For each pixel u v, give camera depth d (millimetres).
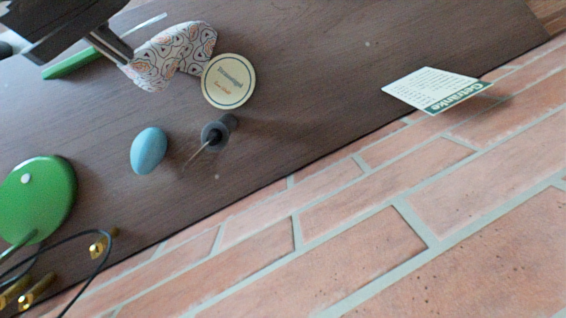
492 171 263
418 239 223
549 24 658
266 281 255
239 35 546
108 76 523
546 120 301
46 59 268
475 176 267
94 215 455
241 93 490
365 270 218
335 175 398
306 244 284
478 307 160
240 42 542
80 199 462
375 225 261
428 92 415
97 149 485
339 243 260
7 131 495
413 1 566
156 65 377
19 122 499
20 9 249
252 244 322
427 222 239
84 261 437
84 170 475
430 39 542
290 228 319
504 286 164
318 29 549
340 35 545
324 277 229
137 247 442
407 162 345
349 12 559
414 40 541
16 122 499
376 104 506
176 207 458
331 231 286
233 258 312
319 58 532
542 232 185
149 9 564
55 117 502
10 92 515
